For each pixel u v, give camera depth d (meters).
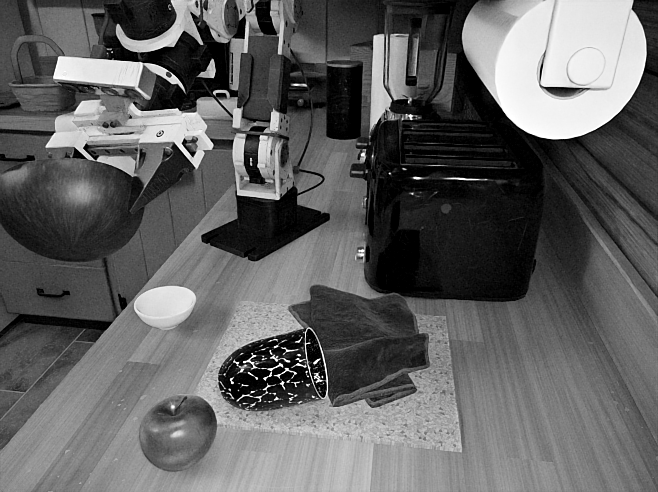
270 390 0.500
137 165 0.487
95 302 2.021
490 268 0.700
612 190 0.762
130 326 0.679
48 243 0.465
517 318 0.701
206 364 0.613
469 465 0.489
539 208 0.672
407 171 0.663
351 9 1.996
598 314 0.673
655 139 0.610
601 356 0.632
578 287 0.750
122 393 0.570
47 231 0.455
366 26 2.016
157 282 0.777
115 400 0.560
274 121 0.816
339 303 0.686
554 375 0.601
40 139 1.737
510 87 0.398
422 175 0.660
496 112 0.973
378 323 0.658
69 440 0.512
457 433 0.518
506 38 0.383
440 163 0.709
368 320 0.655
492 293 0.716
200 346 0.643
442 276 0.712
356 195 1.095
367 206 0.759
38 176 0.443
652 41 0.634
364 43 1.836
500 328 0.681
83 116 0.552
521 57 0.388
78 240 0.469
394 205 0.679
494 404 0.559
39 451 0.499
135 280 1.947
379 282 0.736
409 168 0.664
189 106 1.743
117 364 0.612
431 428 0.523
